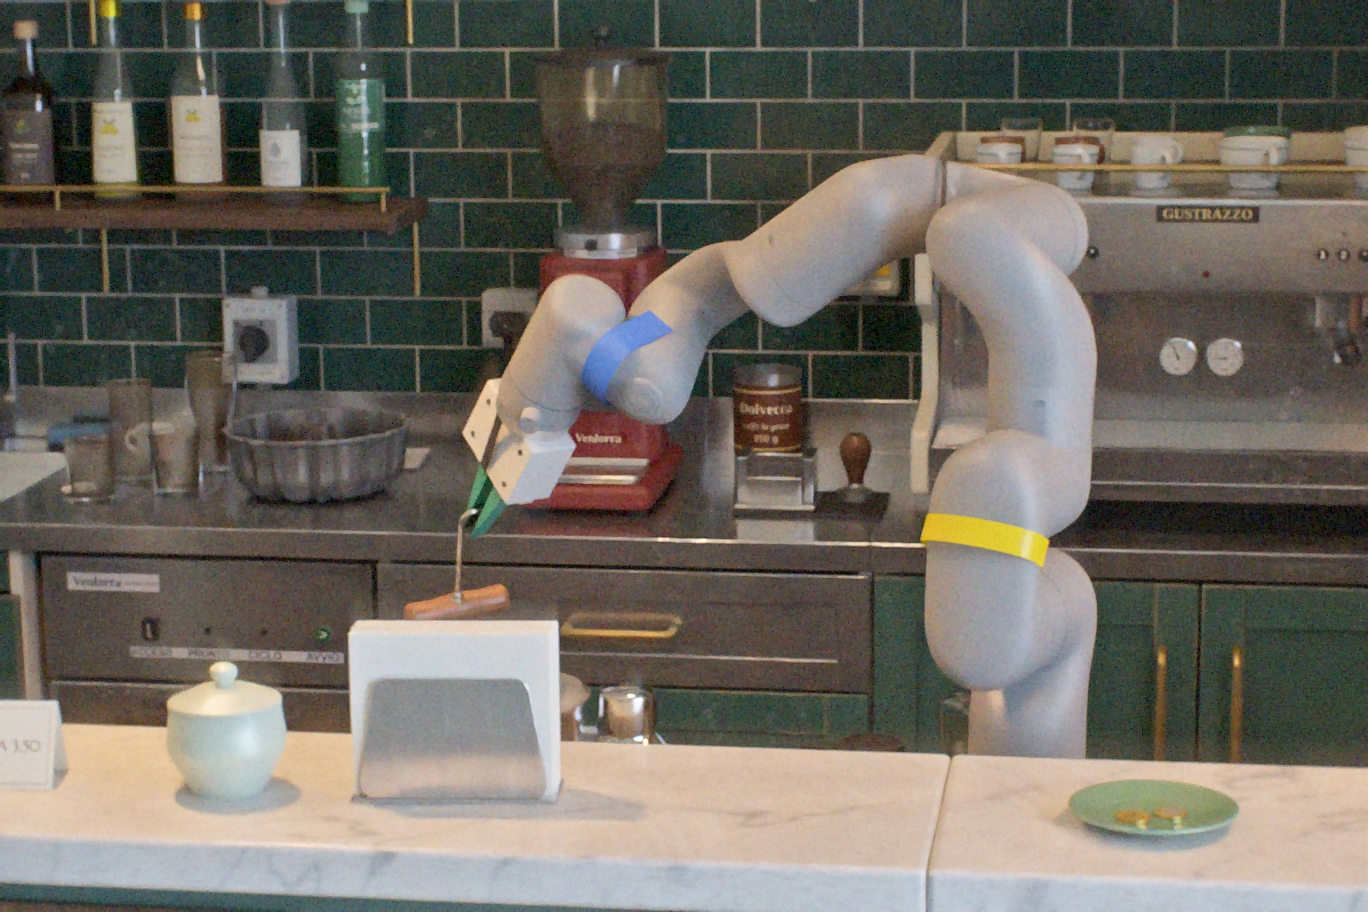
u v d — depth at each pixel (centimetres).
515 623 213.6
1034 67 426.3
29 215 432.4
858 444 402.7
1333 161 415.4
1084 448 234.1
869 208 237.6
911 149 431.4
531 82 437.9
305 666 401.8
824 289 243.2
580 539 387.4
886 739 259.8
